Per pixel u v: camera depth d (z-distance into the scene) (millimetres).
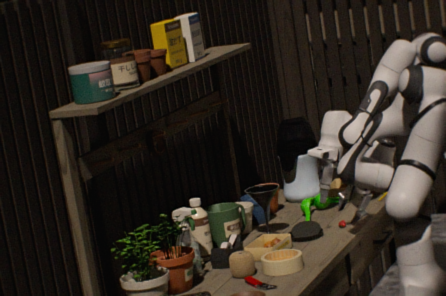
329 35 4904
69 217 3420
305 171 4404
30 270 3219
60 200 3378
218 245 3972
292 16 4931
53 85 3406
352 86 4919
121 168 3718
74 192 3307
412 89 3418
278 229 4107
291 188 4427
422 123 3403
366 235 4037
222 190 4410
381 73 4143
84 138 3507
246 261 3599
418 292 3497
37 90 3305
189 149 4171
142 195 3835
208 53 4099
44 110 3331
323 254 3731
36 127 3291
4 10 3190
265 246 3812
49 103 3360
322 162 4230
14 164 3181
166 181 3993
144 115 3883
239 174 4567
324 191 4227
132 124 3803
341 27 4876
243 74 4664
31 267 3224
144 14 3934
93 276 3373
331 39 4905
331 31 4896
